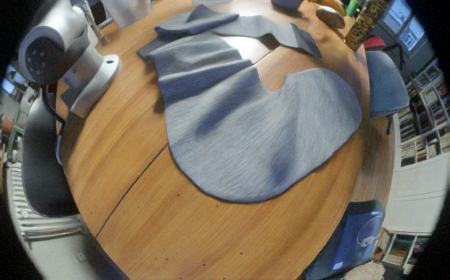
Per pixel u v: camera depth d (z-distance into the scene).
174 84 0.112
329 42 0.173
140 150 0.104
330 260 0.310
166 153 0.104
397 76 0.153
